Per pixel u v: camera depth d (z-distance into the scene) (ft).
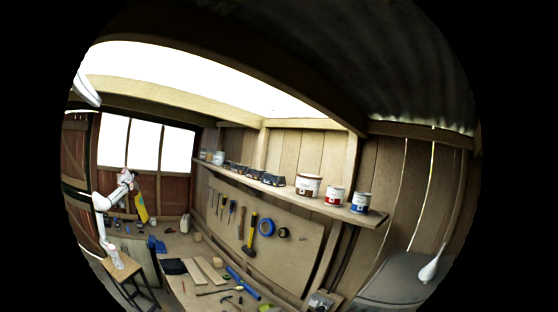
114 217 4.506
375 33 0.815
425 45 0.583
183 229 5.948
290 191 2.900
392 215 2.136
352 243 2.525
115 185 5.030
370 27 0.775
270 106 3.521
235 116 3.708
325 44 1.212
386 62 1.092
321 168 3.134
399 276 1.131
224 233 4.940
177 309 4.031
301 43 1.321
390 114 2.296
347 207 2.268
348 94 2.037
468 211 0.822
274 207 3.590
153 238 4.278
